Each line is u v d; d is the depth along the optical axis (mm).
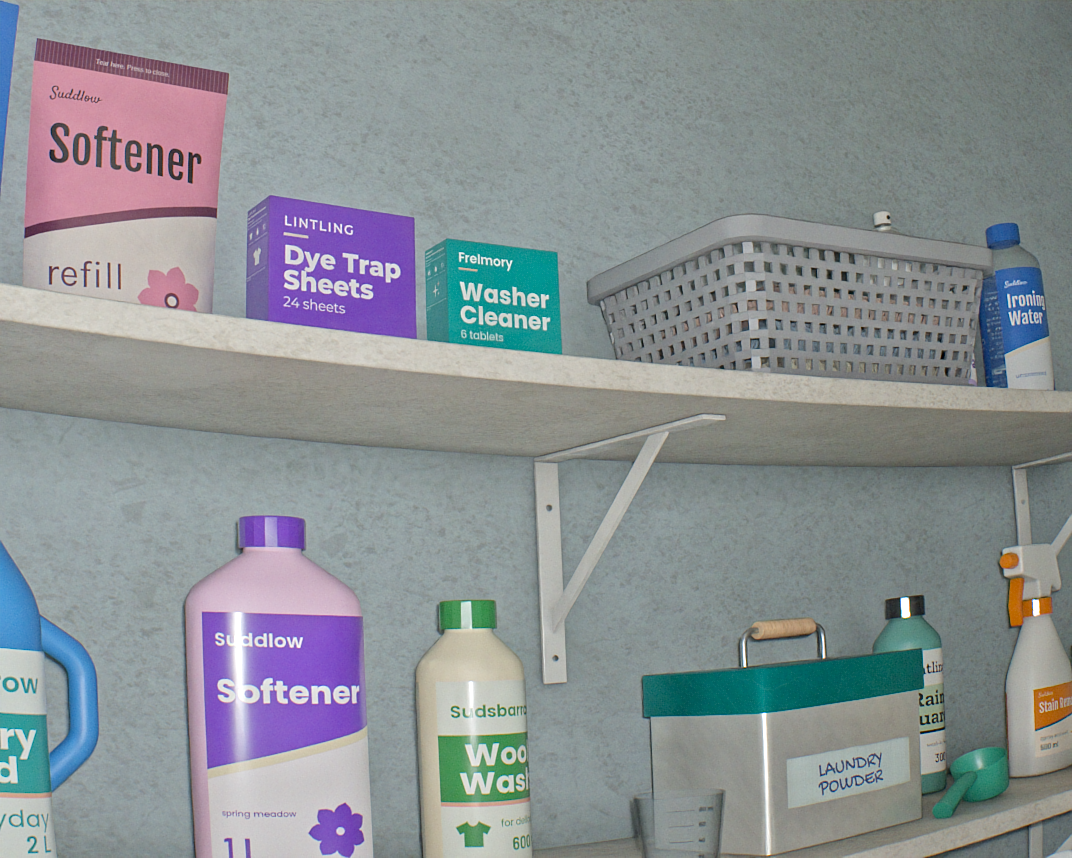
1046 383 1427
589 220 1287
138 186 982
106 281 935
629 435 1067
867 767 986
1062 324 1635
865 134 1538
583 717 1104
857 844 913
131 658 924
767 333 1056
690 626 1194
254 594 805
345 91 1192
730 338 1066
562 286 1246
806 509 1313
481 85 1272
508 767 853
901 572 1354
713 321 1083
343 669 813
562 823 1056
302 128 1157
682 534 1224
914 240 1143
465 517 1115
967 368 1160
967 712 1341
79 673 761
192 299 968
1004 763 1052
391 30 1239
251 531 838
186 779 910
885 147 1550
